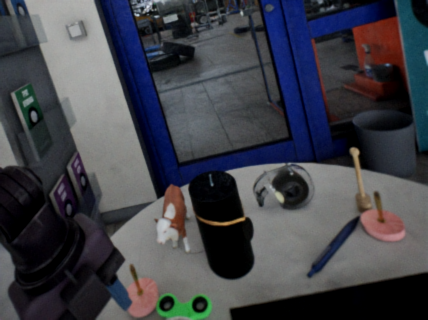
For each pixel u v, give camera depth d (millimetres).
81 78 1624
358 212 471
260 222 508
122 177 1717
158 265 483
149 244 532
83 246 288
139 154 1685
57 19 1574
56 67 1622
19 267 264
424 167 1494
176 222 474
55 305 267
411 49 1486
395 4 1460
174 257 489
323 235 449
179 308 393
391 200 474
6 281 552
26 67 966
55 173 960
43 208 277
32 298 263
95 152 1699
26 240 257
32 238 259
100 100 1641
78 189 1034
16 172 267
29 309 256
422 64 1496
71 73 1623
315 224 472
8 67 867
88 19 1564
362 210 463
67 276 275
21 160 808
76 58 1606
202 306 399
